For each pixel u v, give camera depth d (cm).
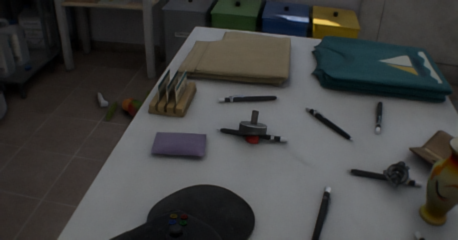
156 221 53.9
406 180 68.2
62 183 180.5
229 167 73.4
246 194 67.7
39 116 225.8
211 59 104.1
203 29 129.4
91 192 66.4
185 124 84.3
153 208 62.2
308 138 81.6
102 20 290.0
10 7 265.0
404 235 60.5
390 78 97.3
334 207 65.6
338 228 61.8
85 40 292.0
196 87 97.4
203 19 238.5
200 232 52.5
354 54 108.6
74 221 60.8
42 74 269.3
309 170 73.4
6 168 186.7
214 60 103.5
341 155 77.3
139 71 275.7
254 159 75.5
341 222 62.8
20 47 248.8
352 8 254.3
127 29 291.0
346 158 76.6
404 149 79.5
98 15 288.2
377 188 69.6
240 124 79.5
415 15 259.0
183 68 99.7
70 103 238.7
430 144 79.6
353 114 89.9
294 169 73.5
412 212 64.7
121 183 68.7
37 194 173.5
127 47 298.4
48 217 162.6
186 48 116.4
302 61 111.9
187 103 89.7
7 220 159.3
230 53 107.5
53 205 168.6
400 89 95.4
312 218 63.5
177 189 68.1
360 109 91.8
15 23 241.8
